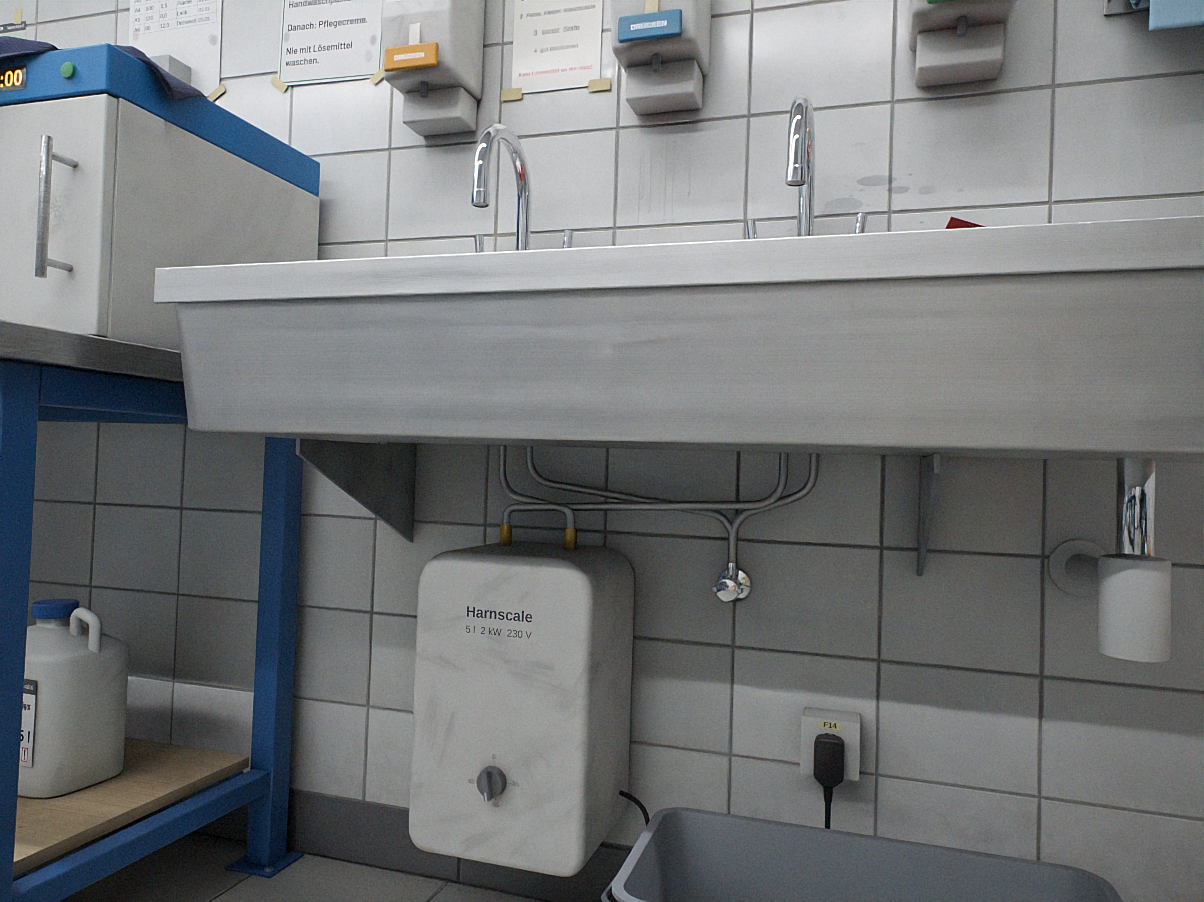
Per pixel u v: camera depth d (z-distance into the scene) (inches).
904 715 46.15
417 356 36.66
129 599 62.39
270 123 60.07
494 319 35.46
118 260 42.21
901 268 30.21
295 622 56.49
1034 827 44.10
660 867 40.61
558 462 52.68
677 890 41.77
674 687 50.00
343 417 37.96
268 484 55.59
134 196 43.03
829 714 46.20
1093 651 43.55
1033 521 44.58
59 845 42.64
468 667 44.44
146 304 43.86
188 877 53.48
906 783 46.01
